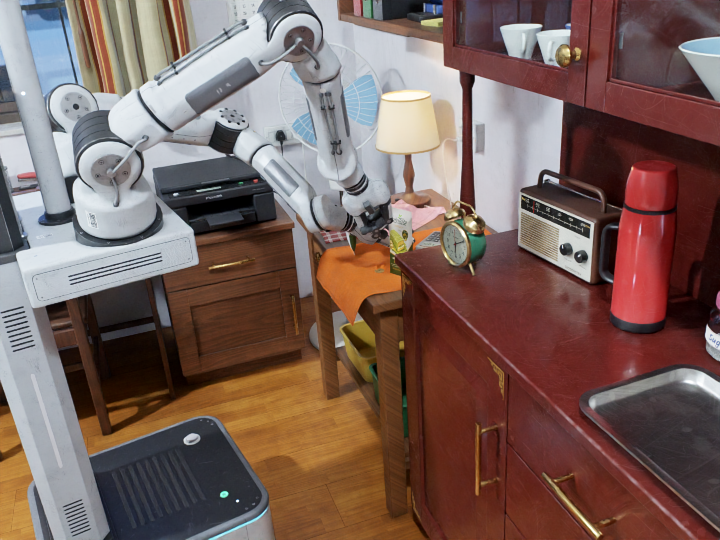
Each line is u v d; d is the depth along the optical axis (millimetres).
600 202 1443
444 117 2313
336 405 2573
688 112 881
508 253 1607
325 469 2263
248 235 2523
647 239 1179
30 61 1365
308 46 1243
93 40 2533
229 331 2665
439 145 2247
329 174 1530
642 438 999
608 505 1013
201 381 2766
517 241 1666
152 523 1739
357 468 2257
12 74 1360
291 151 3087
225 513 1753
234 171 2589
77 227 1362
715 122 844
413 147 2183
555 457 1132
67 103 1594
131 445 2023
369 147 3086
